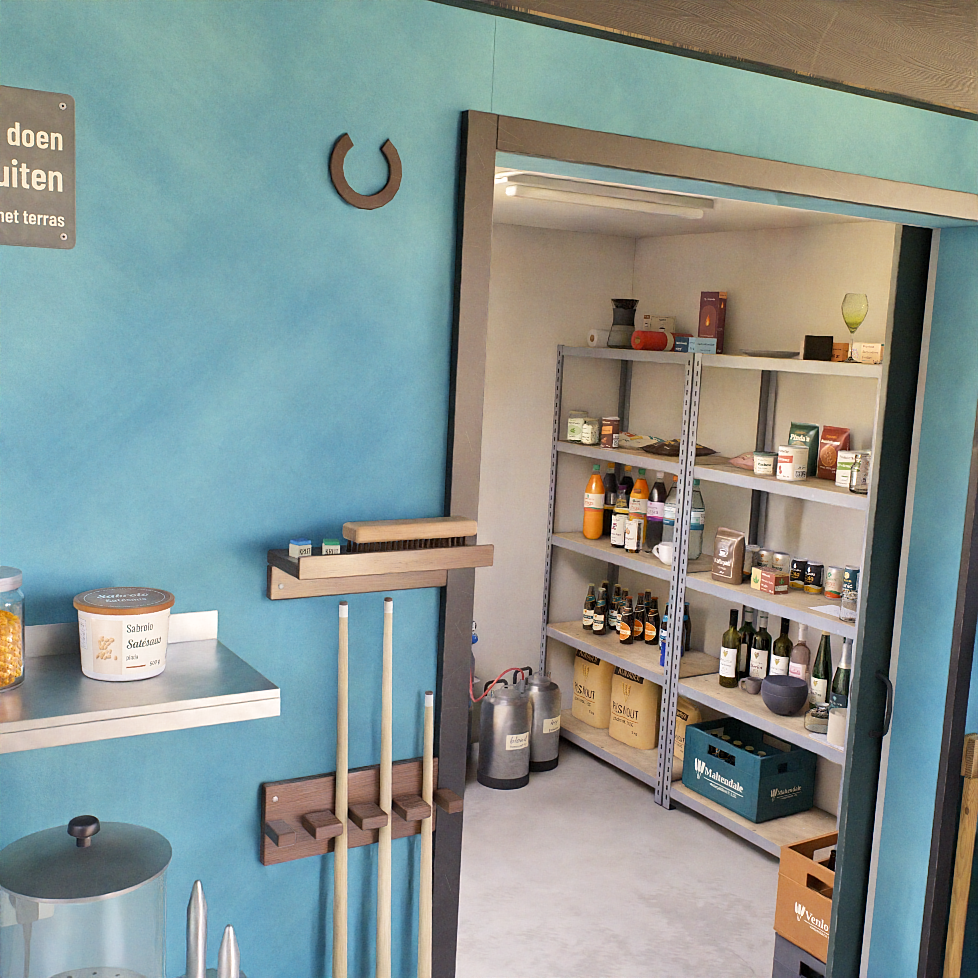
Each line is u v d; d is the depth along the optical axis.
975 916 2.620
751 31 1.861
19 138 1.362
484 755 4.695
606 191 3.522
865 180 2.084
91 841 1.297
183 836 1.596
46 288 1.406
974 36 2.139
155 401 1.493
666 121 1.859
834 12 1.949
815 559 4.401
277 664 1.634
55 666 1.417
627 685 4.955
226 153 1.497
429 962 1.778
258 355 1.557
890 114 2.123
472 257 1.684
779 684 4.171
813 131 2.029
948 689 2.444
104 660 1.362
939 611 2.459
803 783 4.322
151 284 1.470
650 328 4.932
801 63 1.926
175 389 1.505
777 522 4.565
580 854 4.121
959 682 2.434
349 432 1.643
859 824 2.617
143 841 1.317
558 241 5.057
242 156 1.509
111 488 1.479
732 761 4.370
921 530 2.492
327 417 1.622
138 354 1.474
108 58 1.406
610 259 5.216
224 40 1.476
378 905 1.730
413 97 1.623
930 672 2.482
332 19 1.547
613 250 5.218
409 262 1.655
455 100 1.658
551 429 5.175
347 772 1.699
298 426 1.601
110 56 1.407
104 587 1.492
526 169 1.871
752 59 1.870
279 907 1.689
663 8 1.765
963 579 2.406
